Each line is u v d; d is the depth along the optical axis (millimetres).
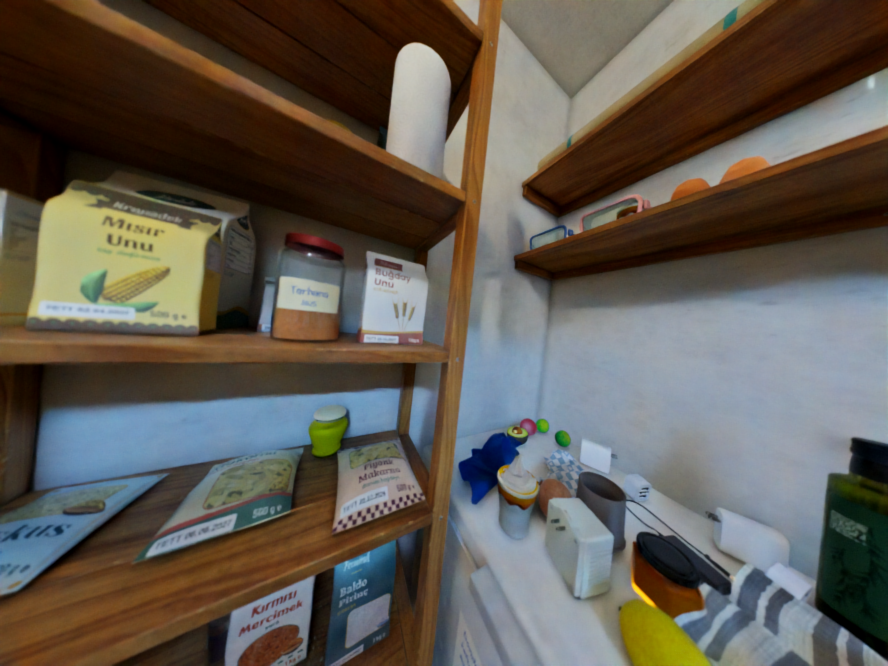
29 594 218
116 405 368
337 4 336
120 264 221
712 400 527
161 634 207
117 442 370
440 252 676
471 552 382
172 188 339
